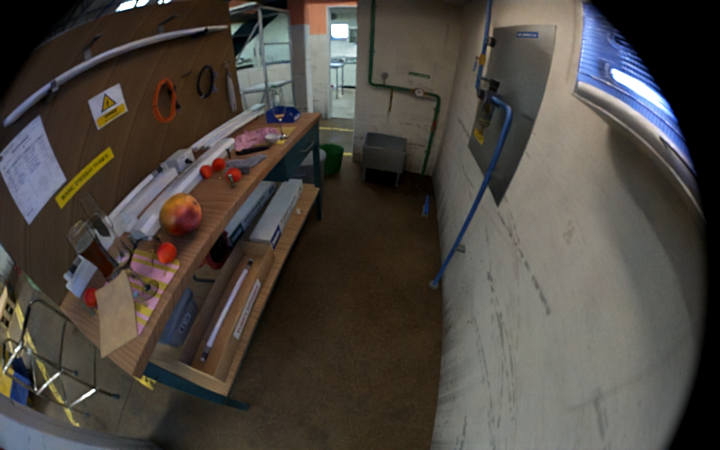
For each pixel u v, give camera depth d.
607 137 0.191
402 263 1.661
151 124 0.681
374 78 1.693
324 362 1.262
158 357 0.927
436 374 1.198
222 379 0.862
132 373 0.367
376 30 1.267
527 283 0.595
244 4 1.673
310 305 1.471
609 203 0.240
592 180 0.289
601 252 0.279
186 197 0.537
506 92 0.649
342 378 1.208
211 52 0.769
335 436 1.025
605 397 0.185
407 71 1.549
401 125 2.036
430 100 1.723
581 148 0.304
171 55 0.560
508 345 0.635
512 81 0.570
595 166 0.266
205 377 0.894
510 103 0.639
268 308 1.458
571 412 0.268
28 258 0.285
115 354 0.385
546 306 0.479
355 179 2.306
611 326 0.226
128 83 0.453
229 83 0.985
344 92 5.218
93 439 0.458
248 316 1.058
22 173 0.177
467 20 0.823
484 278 0.926
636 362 0.130
